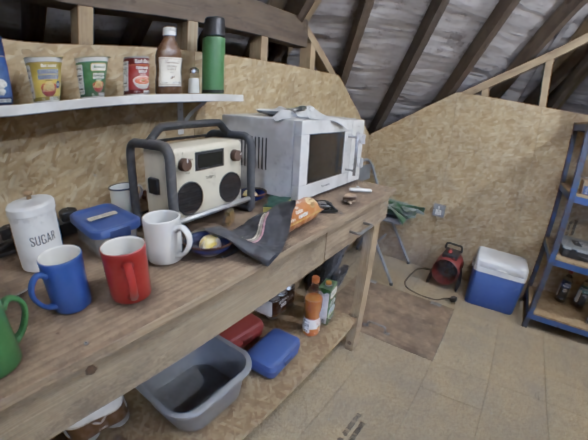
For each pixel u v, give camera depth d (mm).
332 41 1764
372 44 1781
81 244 694
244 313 697
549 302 1780
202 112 1158
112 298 504
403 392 1333
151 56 917
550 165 1730
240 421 950
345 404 1276
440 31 1648
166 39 822
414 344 1643
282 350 1186
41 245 548
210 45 945
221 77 1004
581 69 1613
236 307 668
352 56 1765
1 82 511
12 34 832
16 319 419
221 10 1081
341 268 2069
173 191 697
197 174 782
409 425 1160
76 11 695
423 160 2260
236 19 1153
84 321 448
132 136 955
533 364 1426
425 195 2326
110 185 889
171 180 686
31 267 548
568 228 1747
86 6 702
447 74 1987
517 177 1889
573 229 1727
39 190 748
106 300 508
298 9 1405
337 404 1276
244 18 1183
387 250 2643
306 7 1380
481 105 1901
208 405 842
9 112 502
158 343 511
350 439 1107
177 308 511
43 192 760
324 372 1453
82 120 802
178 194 744
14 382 313
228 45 1595
